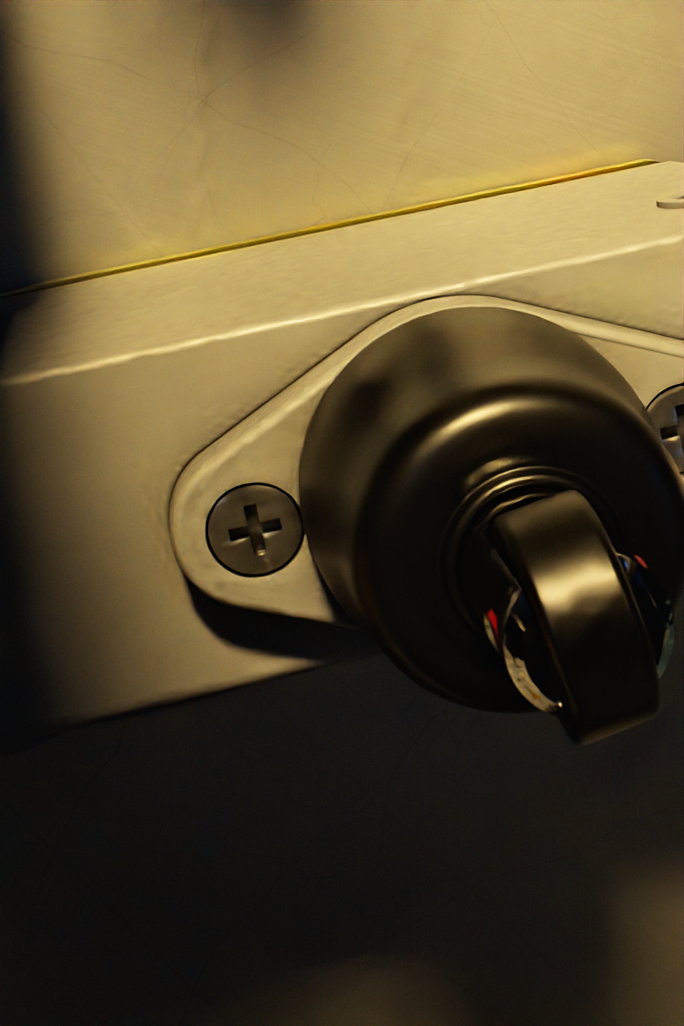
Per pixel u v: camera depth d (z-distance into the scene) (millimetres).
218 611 122
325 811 173
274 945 173
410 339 113
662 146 172
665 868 183
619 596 87
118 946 169
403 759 174
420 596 101
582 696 87
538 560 88
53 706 120
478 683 103
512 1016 181
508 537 89
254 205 163
